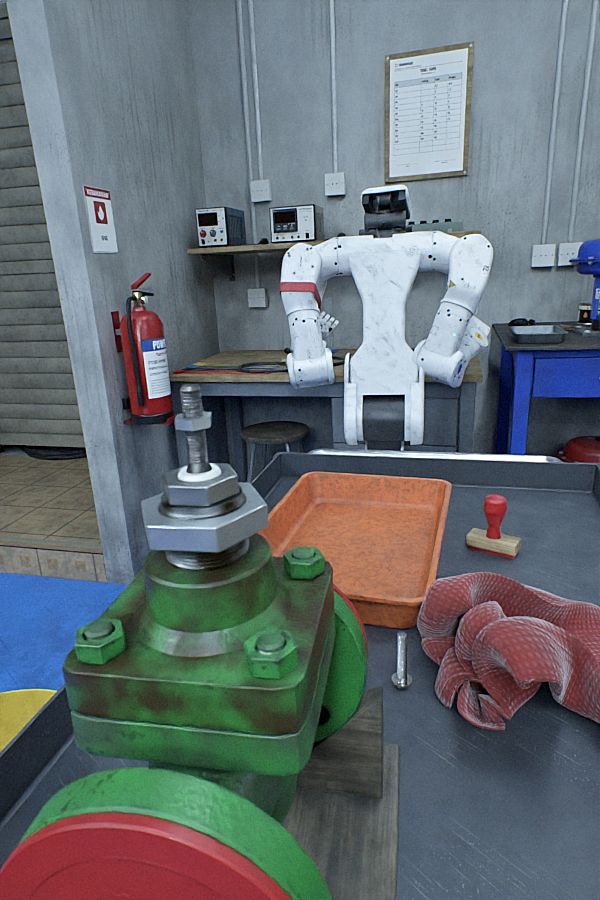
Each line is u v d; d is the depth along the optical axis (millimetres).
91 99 1848
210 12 2455
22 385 3227
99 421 2005
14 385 3241
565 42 2181
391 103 2371
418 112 2356
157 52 2235
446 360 1515
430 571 530
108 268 1956
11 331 3138
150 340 1940
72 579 2257
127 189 2056
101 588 2184
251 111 2528
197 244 2615
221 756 206
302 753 204
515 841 326
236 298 2797
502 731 400
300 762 204
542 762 375
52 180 1784
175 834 170
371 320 1561
